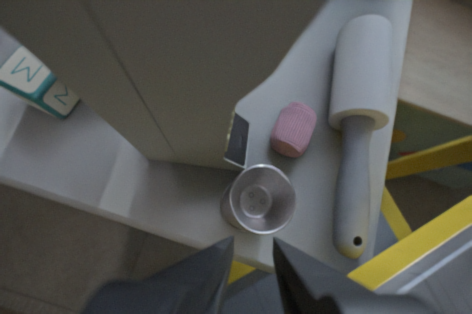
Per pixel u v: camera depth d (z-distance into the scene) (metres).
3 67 0.182
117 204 0.205
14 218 0.856
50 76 0.185
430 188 1.074
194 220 0.210
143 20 0.057
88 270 0.844
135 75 0.081
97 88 0.094
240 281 0.577
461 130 0.666
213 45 0.063
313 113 0.220
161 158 0.204
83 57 0.075
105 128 0.220
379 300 0.050
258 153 0.231
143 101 0.101
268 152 0.233
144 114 0.114
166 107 0.103
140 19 0.057
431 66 0.640
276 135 0.214
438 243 0.162
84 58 0.075
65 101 0.206
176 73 0.077
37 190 0.202
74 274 0.836
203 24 0.056
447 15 0.692
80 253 0.853
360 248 0.186
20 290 0.807
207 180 0.219
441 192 1.076
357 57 0.215
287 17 0.052
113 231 0.883
